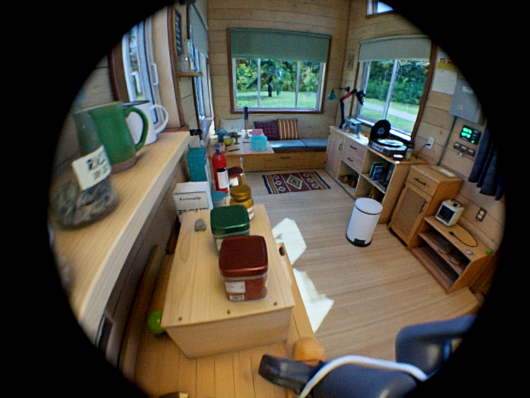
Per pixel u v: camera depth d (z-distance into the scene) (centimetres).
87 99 35.2
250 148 226.6
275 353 46.2
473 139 144.4
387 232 225.2
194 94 159.1
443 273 169.0
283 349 47.1
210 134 269.1
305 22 285.5
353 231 204.7
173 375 40.2
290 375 25.2
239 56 295.5
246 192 53.8
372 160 247.6
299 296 59.9
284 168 362.8
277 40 292.2
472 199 155.0
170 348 45.4
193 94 159.1
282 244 78.3
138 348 44.2
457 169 167.2
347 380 20.0
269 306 37.5
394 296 156.1
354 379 19.3
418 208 181.5
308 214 250.6
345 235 219.3
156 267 63.8
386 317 141.1
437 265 177.7
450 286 156.5
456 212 154.3
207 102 272.0
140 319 48.4
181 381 39.4
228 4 252.3
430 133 191.6
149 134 38.8
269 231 55.8
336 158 315.8
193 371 41.6
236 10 259.7
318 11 278.0
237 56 294.9
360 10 256.1
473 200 154.1
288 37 292.5
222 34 275.6
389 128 238.2
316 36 296.3
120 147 26.1
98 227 17.3
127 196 22.1
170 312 35.3
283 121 363.4
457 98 145.3
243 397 37.9
